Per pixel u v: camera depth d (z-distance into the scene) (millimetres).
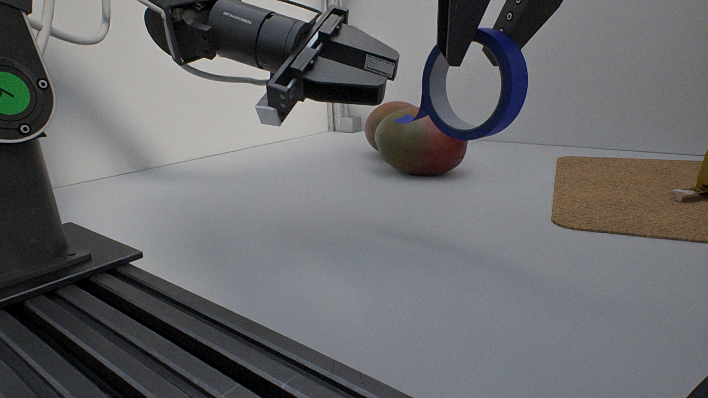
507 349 283
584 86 828
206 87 885
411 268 394
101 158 755
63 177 717
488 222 495
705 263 386
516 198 573
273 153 918
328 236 473
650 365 266
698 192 532
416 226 492
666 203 526
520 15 379
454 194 600
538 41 856
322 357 232
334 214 540
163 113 825
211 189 670
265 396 233
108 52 740
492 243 440
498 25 405
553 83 858
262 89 992
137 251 360
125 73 765
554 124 875
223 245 461
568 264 392
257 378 225
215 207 585
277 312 334
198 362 233
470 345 288
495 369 265
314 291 362
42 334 299
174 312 281
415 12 991
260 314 332
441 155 655
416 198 589
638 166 692
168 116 834
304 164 809
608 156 776
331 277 384
